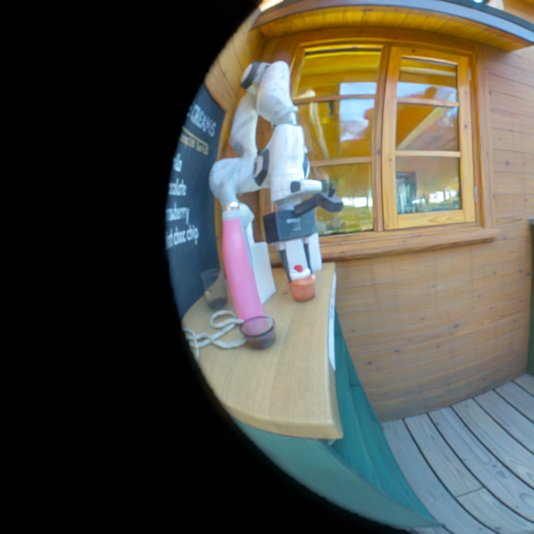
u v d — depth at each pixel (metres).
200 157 0.247
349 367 0.782
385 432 0.828
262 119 0.577
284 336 0.252
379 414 0.906
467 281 1.128
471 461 0.681
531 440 0.796
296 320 0.313
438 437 0.847
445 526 0.205
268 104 0.366
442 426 0.934
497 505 0.376
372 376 0.899
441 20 0.777
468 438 0.847
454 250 1.083
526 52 1.230
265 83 0.337
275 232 0.333
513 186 1.226
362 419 0.592
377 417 0.841
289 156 0.362
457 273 1.099
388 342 0.943
